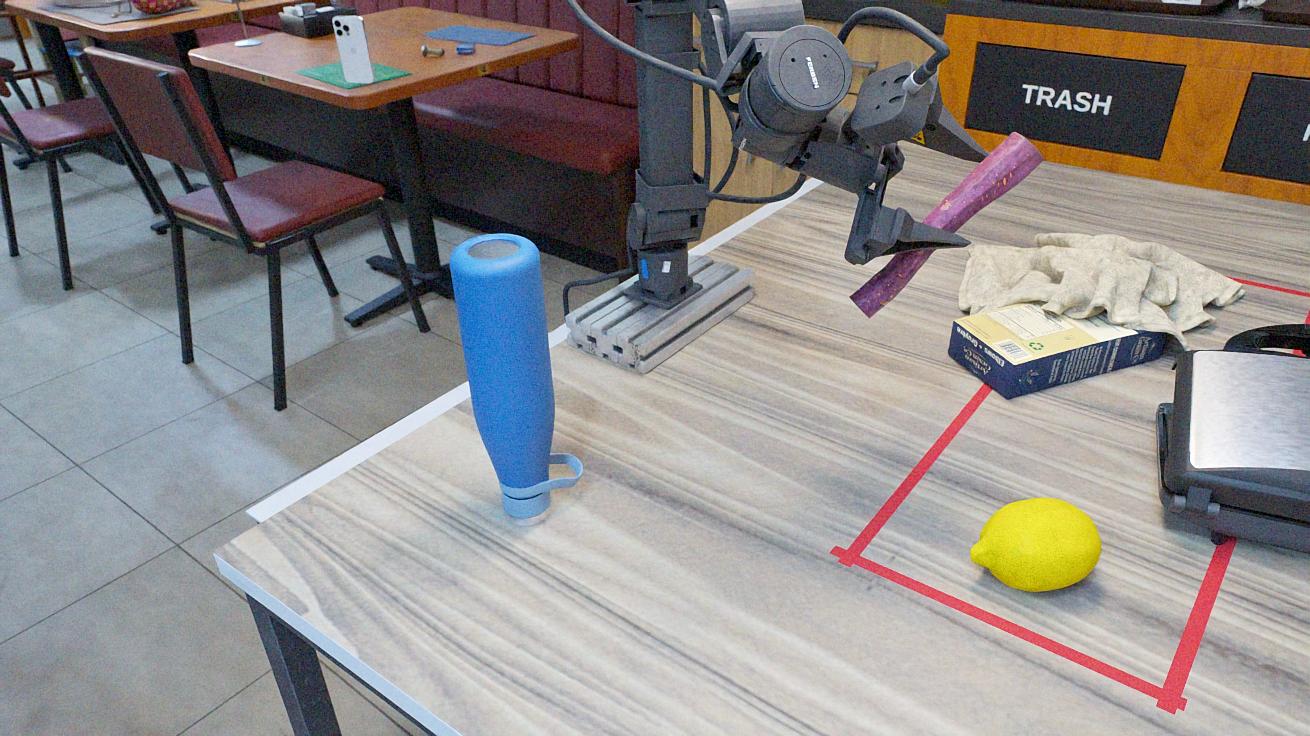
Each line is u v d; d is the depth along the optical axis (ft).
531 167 9.715
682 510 2.827
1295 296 3.870
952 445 3.070
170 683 5.481
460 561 2.666
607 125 9.459
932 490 2.878
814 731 2.159
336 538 2.764
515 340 2.405
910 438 3.109
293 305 9.508
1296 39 5.128
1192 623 2.409
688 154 3.343
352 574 2.634
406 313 9.301
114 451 7.446
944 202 2.474
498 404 2.500
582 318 3.637
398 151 8.841
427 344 8.762
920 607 2.472
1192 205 4.704
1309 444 2.496
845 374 3.457
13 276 10.235
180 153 7.206
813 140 2.327
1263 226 4.462
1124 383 3.357
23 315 9.456
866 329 3.739
